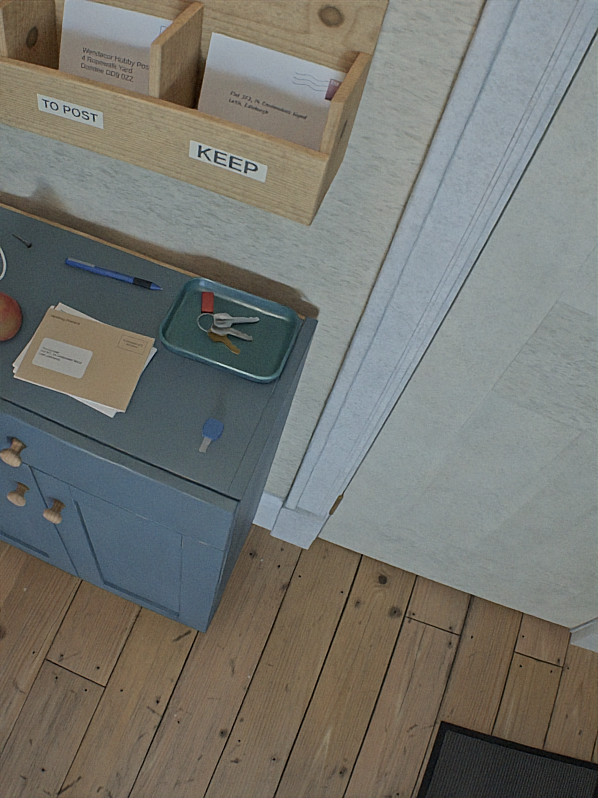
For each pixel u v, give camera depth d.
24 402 0.840
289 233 0.887
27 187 0.982
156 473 0.826
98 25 0.681
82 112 0.666
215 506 0.819
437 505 1.373
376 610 1.629
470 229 0.754
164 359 0.902
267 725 1.457
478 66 0.581
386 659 1.572
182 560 1.052
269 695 1.492
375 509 1.455
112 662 1.472
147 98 0.634
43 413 0.837
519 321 0.874
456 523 1.409
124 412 0.856
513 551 1.404
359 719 1.493
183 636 1.529
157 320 0.929
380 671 1.556
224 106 0.713
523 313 0.860
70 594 1.531
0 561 1.537
